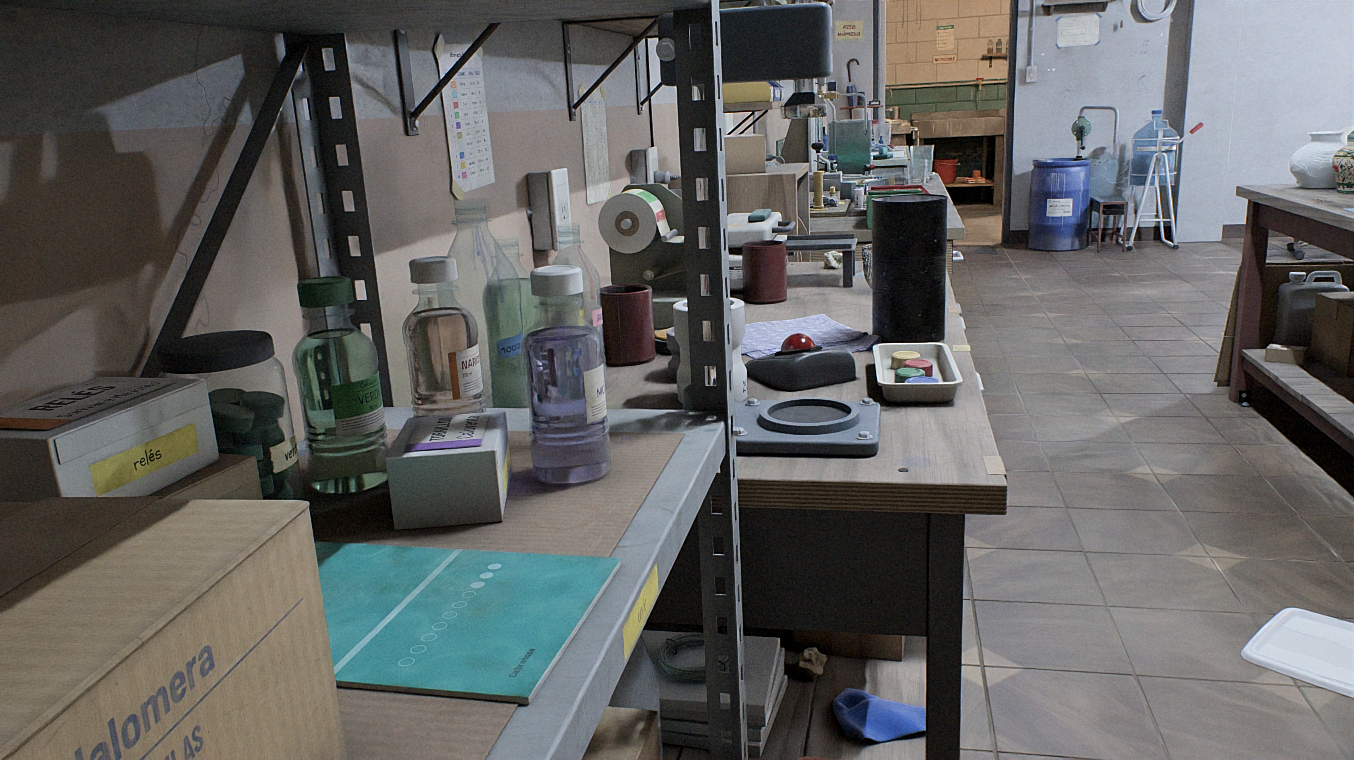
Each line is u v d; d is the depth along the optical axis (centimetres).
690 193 85.3
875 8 744.3
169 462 56.6
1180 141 679.4
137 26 71.3
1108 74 723.3
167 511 39.2
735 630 91.7
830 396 120.2
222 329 80.2
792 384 122.8
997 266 674.1
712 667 96.9
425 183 114.4
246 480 60.7
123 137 70.0
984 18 1016.8
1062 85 730.9
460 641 51.8
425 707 46.8
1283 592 234.3
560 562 60.2
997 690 201.7
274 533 37.2
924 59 1037.6
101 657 28.7
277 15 70.4
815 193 300.1
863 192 309.3
